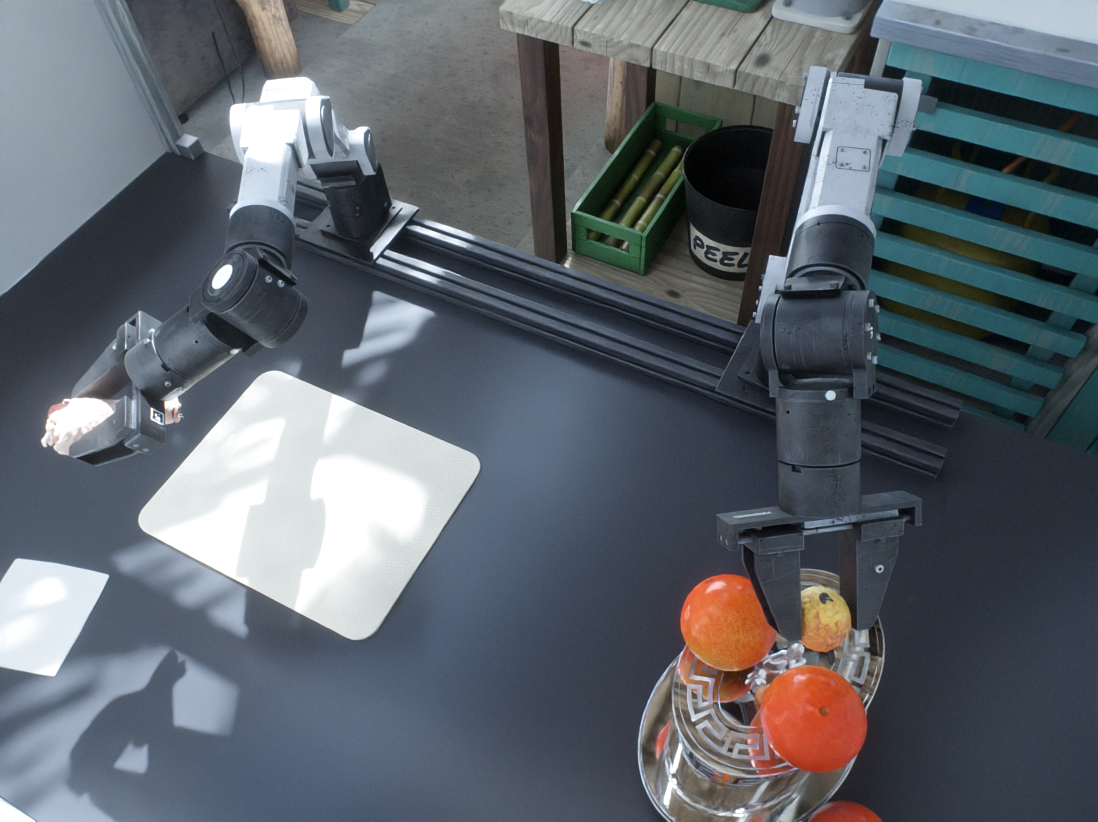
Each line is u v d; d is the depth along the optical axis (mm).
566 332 1167
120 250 1341
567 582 992
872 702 901
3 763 906
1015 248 1479
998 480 1042
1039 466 1051
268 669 950
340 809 865
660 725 866
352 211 1238
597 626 961
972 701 897
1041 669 912
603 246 2059
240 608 993
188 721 922
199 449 1116
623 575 994
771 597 635
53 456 1125
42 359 1221
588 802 858
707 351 1175
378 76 2791
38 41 1211
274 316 749
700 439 1095
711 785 754
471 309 1232
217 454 1110
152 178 1436
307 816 863
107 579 1021
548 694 921
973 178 1421
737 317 1987
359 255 1259
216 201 1396
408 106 2694
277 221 785
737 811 812
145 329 824
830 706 643
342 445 1109
